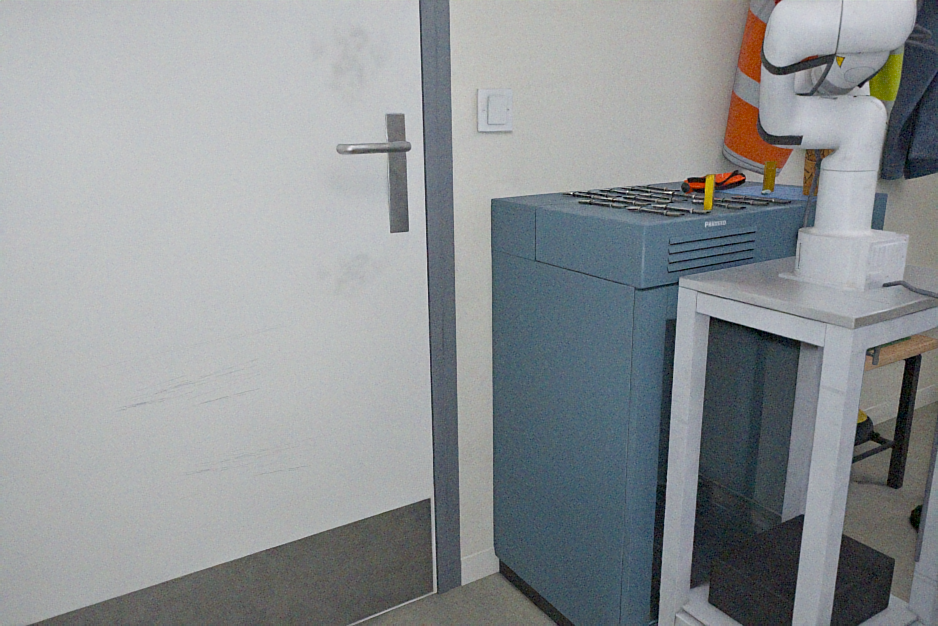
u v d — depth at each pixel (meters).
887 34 0.951
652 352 1.309
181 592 1.431
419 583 1.732
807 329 1.054
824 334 1.033
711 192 1.371
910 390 2.138
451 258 1.586
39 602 1.300
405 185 1.484
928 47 1.133
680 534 1.333
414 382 1.604
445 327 1.617
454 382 1.662
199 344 1.345
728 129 1.903
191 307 1.324
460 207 1.577
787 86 1.074
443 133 1.511
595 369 1.397
